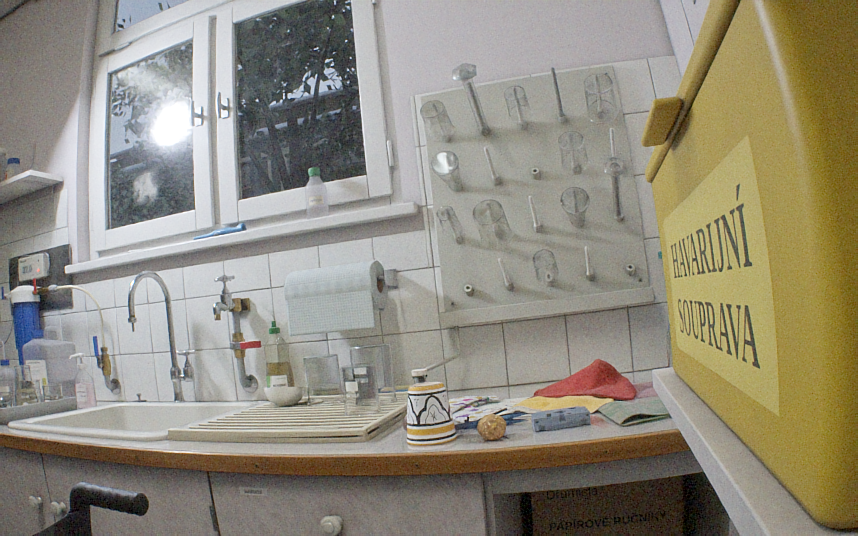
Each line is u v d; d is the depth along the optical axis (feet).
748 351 0.747
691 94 0.895
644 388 3.644
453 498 2.807
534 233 4.723
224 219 5.799
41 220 6.437
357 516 2.944
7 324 6.603
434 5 5.120
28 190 6.399
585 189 4.620
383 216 5.043
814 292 0.476
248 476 3.136
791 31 0.458
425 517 2.842
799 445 0.525
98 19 6.673
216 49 5.957
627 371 4.504
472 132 4.900
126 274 5.976
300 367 5.298
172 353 5.498
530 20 4.866
